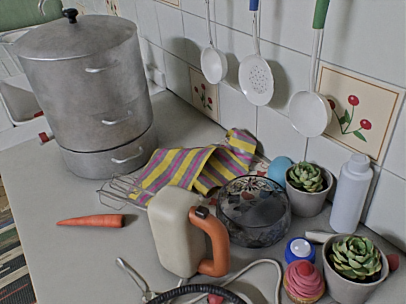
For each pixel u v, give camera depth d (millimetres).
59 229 705
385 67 488
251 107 799
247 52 731
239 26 719
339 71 555
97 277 608
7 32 1745
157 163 790
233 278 579
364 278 503
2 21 1846
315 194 621
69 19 698
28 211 754
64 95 671
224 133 935
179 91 1103
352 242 513
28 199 785
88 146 751
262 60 630
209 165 811
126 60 694
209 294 545
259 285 571
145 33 1146
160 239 535
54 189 805
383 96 508
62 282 606
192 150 787
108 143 754
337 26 525
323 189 662
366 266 492
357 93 543
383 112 519
